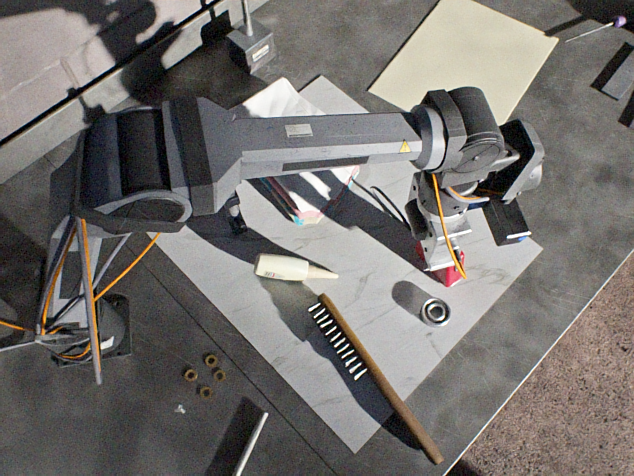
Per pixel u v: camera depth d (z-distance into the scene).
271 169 0.435
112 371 0.723
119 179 0.401
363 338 0.738
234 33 0.905
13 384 0.716
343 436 0.685
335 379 0.715
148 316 0.755
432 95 0.467
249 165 0.423
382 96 0.915
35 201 0.834
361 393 0.707
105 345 0.707
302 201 0.796
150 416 0.698
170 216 0.428
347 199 0.830
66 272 0.511
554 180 0.845
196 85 0.929
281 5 1.008
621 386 1.589
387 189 0.837
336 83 0.929
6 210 0.827
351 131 0.445
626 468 1.495
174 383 0.715
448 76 0.932
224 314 0.753
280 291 0.767
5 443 0.685
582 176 0.847
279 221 0.815
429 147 0.454
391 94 0.916
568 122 0.891
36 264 0.789
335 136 0.439
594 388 1.587
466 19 0.989
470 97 0.470
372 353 0.729
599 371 1.608
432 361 0.724
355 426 0.690
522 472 1.492
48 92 0.819
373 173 0.850
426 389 0.710
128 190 0.399
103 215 0.405
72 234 0.420
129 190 0.399
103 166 0.409
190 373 0.721
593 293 0.765
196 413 0.699
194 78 0.935
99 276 0.553
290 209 0.812
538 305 0.758
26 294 0.769
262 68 0.944
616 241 0.800
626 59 0.942
